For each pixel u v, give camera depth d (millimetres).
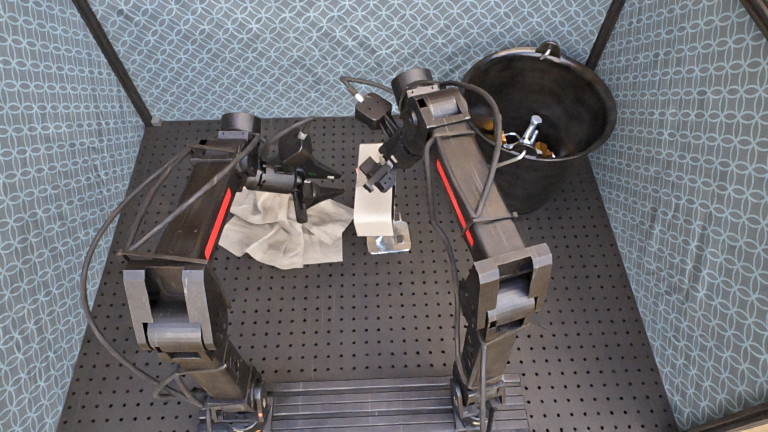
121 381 952
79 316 986
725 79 760
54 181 922
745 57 718
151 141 1275
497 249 545
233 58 1152
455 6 1062
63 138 953
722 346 786
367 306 1037
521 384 953
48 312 894
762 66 688
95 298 1043
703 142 815
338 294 1051
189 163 1237
